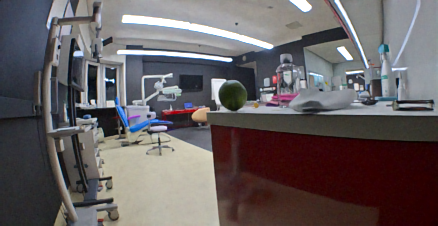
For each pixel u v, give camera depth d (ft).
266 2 10.366
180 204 4.500
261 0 10.121
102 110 13.848
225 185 1.344
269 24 14.277
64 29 3.949
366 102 0.865
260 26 14.793
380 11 1.765
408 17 0.599
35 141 2.152
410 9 0.490
